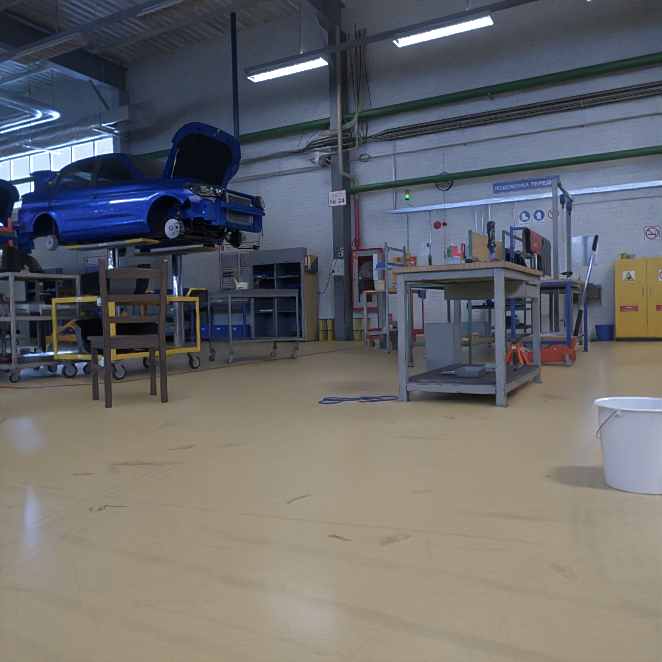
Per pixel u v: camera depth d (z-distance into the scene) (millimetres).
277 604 1212
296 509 1795
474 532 1575
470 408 3533
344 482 2066
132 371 6490
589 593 1225
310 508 1801
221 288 13844
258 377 5554
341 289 12031
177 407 3855
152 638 1095
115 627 1137
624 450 1874
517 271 3932
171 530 1645
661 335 9335
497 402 3567
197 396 4355
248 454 2514
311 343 11450
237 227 8585
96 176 8934
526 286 4176
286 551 1480
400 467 2245
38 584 1330
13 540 1600
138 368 6850
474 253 5984
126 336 4215
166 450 2627
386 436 2805
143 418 3470
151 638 1095
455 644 1051
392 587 1273
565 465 2215
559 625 1105
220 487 2043
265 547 1509
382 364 6581
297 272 12745
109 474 2249
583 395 3935
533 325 4622
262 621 1146
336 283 12079
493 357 7145
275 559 1434
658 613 1139
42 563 1444
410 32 9783
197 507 1836
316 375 5603
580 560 1385
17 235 11471
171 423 3286
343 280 12003
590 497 1838
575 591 1235
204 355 8788
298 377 5468
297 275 12586
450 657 1012
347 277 12105
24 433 3103
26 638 1106
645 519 1638
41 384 5420
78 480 2176
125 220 8579
